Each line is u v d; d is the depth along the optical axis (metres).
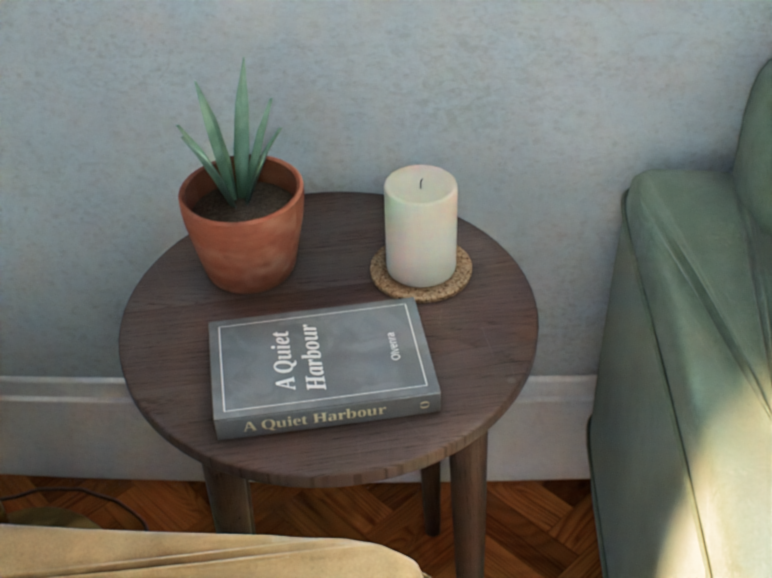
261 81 1.105
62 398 1.422
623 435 1.100
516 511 1.474
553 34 1.065
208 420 0.871
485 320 0.961
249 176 0.984
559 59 1.084
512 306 0.975
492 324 0.957
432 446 0.845
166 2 1.041
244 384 0.870
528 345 0.934
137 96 1.116
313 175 1.187
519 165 1.175
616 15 1.048
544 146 1.157
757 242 0.980
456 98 1.118
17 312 1.331
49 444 1.481
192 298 0.994
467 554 1.043
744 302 0.915
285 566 0.713
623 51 1.076
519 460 1.487
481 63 1.089
